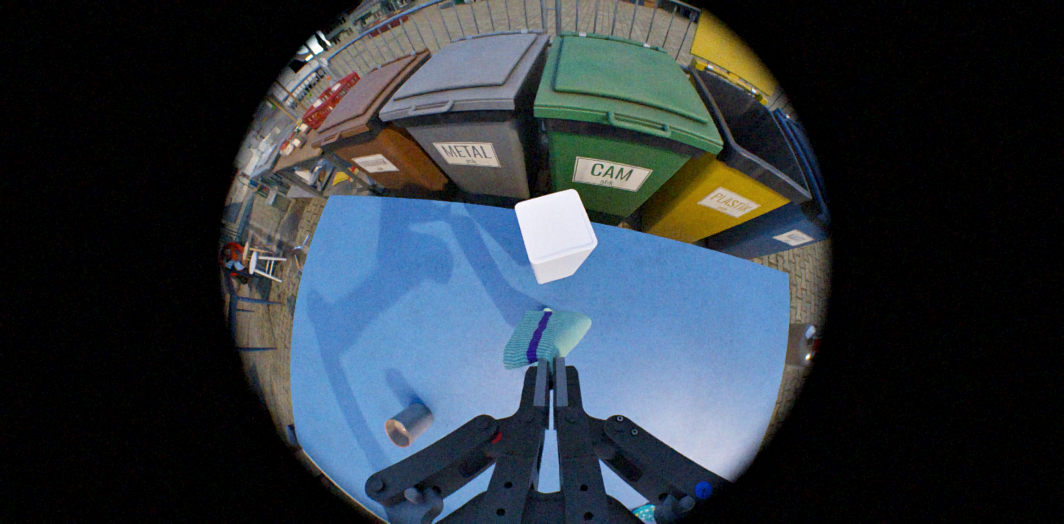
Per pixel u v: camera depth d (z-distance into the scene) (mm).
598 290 420
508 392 383
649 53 409
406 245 499
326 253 539
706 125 329
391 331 442
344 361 431
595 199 822
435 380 402
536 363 194
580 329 137
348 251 524
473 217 496
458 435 57
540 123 917
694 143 349
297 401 397
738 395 292
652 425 321
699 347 354
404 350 427
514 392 382
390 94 532
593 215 988
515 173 796
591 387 368
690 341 362
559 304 422
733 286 375
